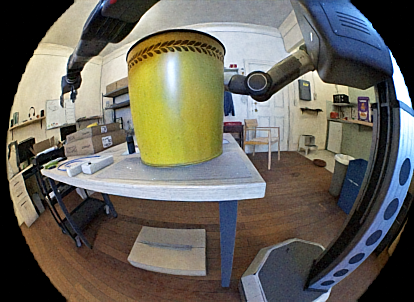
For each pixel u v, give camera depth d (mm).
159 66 201
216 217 1066
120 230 824
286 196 1228
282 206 1088
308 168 1808
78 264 294
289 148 2807
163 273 526
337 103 2115
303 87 2268
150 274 498
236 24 1876
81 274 229
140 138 273
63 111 1335
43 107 695
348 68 95
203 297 385
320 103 2417
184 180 223
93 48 105
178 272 516
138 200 1306
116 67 2302
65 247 343
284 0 741
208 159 303
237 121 2654
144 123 249
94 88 2224
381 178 89
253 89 375
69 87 210
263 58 2229
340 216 698
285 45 2007
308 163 2006
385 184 70
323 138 2684
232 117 2678
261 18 1533
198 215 1101
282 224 870
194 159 284
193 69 222
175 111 238
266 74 347
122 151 497
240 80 402
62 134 1349
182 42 191
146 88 219
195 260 572
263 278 322
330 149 2497
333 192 1006
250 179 212
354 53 54
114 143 672
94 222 819
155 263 522
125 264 517
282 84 353
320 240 582
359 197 182
